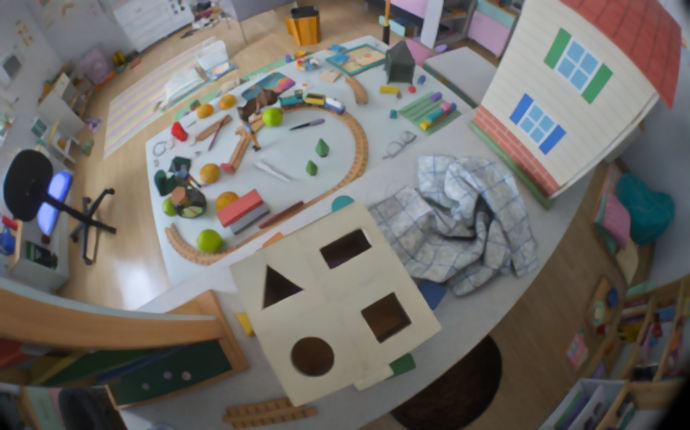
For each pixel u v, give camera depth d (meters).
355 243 0.373
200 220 0.656
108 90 2.273
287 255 0.251
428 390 0.815
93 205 1.257
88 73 2.133
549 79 0.261
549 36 0.218
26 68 0.989
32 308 0.055
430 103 0.807
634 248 0.833
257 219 0.640
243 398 0.271
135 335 0.144
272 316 0.221
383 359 0.196
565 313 0.861
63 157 1.544
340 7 2.512
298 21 1.810
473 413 0.594
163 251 0.614
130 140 1.687
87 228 1.194
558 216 0.367
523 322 0.899
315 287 0.234
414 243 0.355
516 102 0.347
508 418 0.650
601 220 1.001
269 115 0.747
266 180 0.704
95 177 1.538
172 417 0.239
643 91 0.110
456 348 0.290
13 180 0.492
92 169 1.591
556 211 0.373
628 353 0.456
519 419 0.626
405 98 0.833
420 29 2.093
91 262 1.163
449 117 0.768
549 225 0.362
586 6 0.130
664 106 0.529
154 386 0.254
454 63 1.127
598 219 1.018
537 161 0.362
